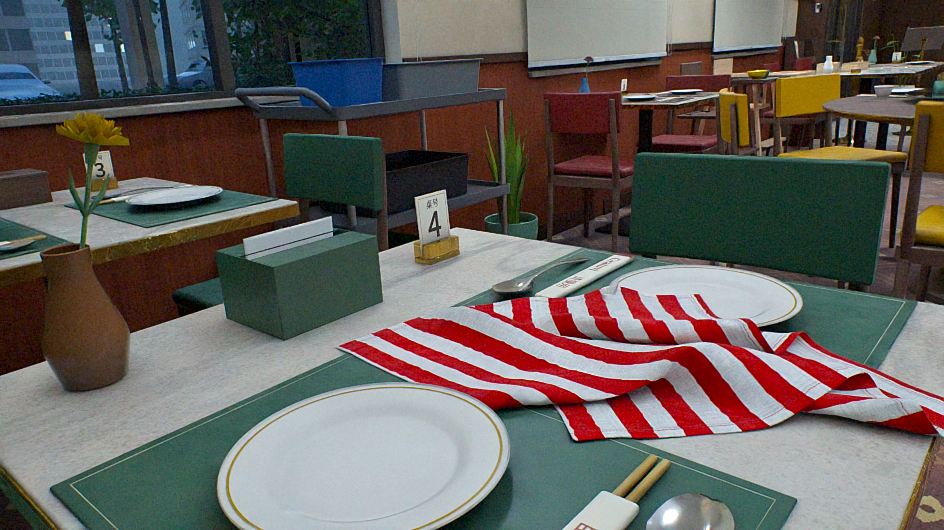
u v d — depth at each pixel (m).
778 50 6.352
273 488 0.423
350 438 0.479
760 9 5.762
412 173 2.295
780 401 0.499
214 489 0.445
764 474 0.434
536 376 0.564
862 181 1.022
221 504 0.398
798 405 0.491
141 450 0.496
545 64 3.537
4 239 1.184
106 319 0.599
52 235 1.195
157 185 1.690
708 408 0.513
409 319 0.725
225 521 0.413
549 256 0.921
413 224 3.028
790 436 0.474
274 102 2.378
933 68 5.133
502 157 2.566
